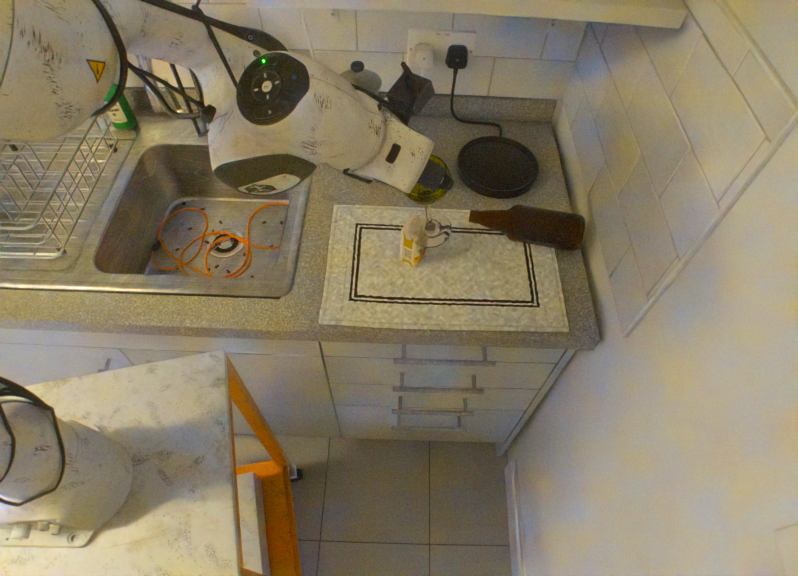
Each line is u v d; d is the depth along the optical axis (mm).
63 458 606
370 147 535
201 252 1200
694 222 633
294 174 519
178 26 451
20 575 677
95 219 1034
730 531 545
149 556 700
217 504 743
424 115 1232
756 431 515
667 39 702
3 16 295
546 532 1216
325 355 1066
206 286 940
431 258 988
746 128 533
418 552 1502
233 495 755
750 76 525
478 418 1366
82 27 345
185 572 691
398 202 1073
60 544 694
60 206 1027
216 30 490
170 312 911
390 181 552
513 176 1104
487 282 959
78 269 956
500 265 982
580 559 988
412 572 1471
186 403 829
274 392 1247
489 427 1426
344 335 906
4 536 696
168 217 1252
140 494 747
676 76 679
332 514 1556
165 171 1217
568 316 927
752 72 521
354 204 1067
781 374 483
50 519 647
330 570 1468
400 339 913
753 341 528
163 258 1187
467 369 1107
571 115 1120
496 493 1602
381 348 1033
